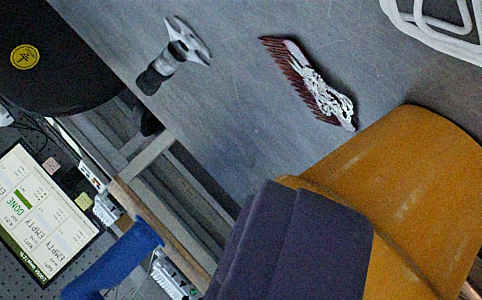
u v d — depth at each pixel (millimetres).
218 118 899
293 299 57
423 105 483
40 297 3162
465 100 439
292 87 640
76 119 2656
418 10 378
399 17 395
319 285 59
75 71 2052
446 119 467
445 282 422
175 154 3441
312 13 514
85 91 2044
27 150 3139
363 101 549
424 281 403
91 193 3343
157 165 2658
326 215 66
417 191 431
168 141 2107
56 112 2007
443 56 425
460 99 443
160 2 758
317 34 531
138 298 3232
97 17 1020
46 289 3175
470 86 425
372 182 433
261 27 601
